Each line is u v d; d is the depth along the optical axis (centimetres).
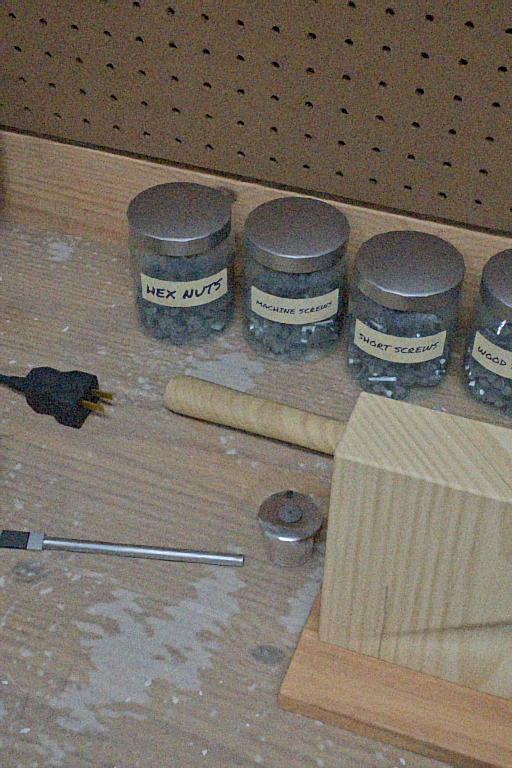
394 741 54.3
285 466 69.1
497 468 45.8
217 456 69.6
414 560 49.4
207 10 68.7
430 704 54.7
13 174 85.2
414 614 52.4
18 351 76.8
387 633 54.4
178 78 73.0
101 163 81.2
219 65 71.2
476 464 45.9
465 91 66.3
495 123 67.1
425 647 54.1
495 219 72.0
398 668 56.2
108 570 62.6
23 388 71.8
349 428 47.3
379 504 47.5
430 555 48.8
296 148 73.6
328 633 56.4
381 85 68.5
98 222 85.6
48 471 68.3
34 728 55.1
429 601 51.3
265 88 71.2
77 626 59.7
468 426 47.6
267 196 77.9
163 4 69.5
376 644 55.5
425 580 50.2
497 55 64.0
